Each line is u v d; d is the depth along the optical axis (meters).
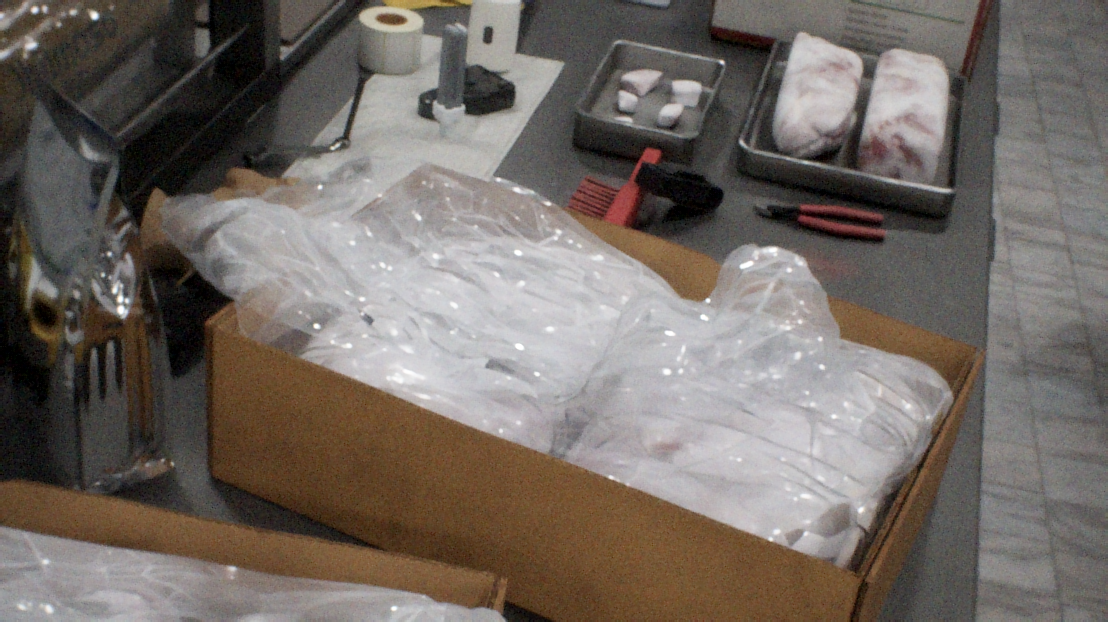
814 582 1.205
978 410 1.692
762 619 1.244
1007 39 5.022
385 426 1.323
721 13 2.435
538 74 2.276
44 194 1.331
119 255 1.320
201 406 1.537
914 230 2.017
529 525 1.304
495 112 2.155
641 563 1.271
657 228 1.941
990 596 2.767
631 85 2.248
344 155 2.000
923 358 1.507
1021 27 5.127
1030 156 4.308
